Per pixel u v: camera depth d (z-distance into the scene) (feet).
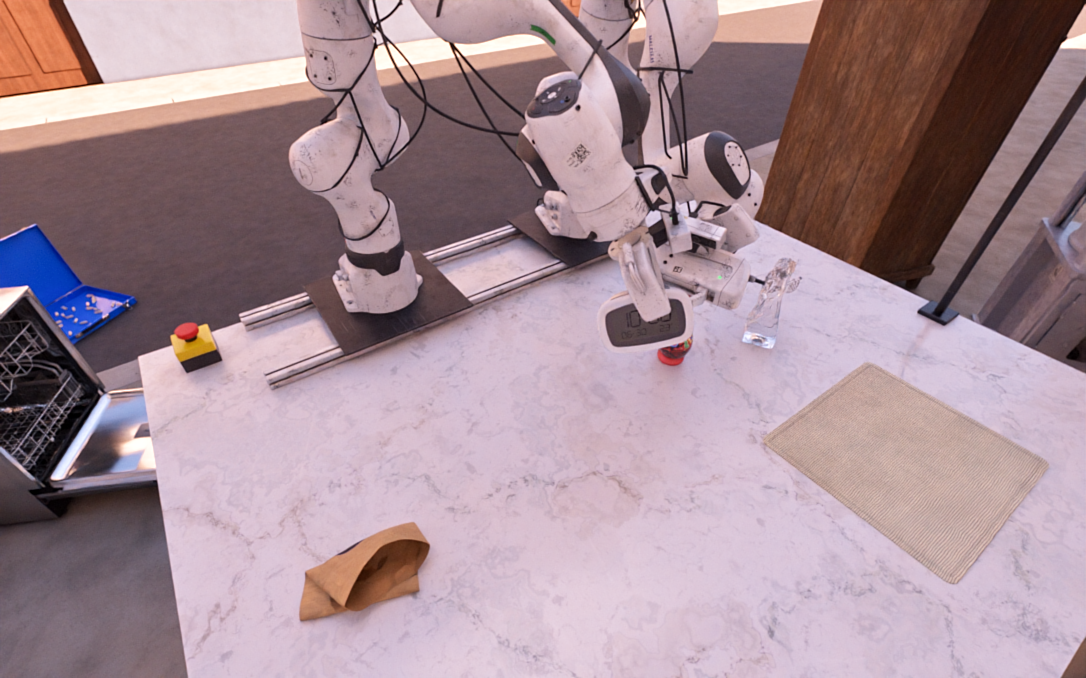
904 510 2.594
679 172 2.755
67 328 7.584
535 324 3.757
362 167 3.007
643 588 2.318
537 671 2.072
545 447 2.916
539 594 2.301
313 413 3.121
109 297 8.170
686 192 2.806
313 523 2.570
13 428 5.527
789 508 2.616
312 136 2.829
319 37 2.567
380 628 2.198
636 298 2.051
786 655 2.110
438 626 2.203
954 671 2.063
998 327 7.330
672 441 2.942
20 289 4.952
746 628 2.189
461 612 2.245
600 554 2.439
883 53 6.567
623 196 1.993
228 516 2.603
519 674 2.065
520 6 2.086
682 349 3.278
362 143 2.976
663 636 2.167
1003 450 2.869
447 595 2.301
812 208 8.135
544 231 4.560
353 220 3.243
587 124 1.842
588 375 3.353
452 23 2.105
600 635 2.172
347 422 3.065
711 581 2.340
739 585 2.325
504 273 4.270
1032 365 3.396
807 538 2.493
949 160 6.639
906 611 2.236
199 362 3.394
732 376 3.337
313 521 2.579
